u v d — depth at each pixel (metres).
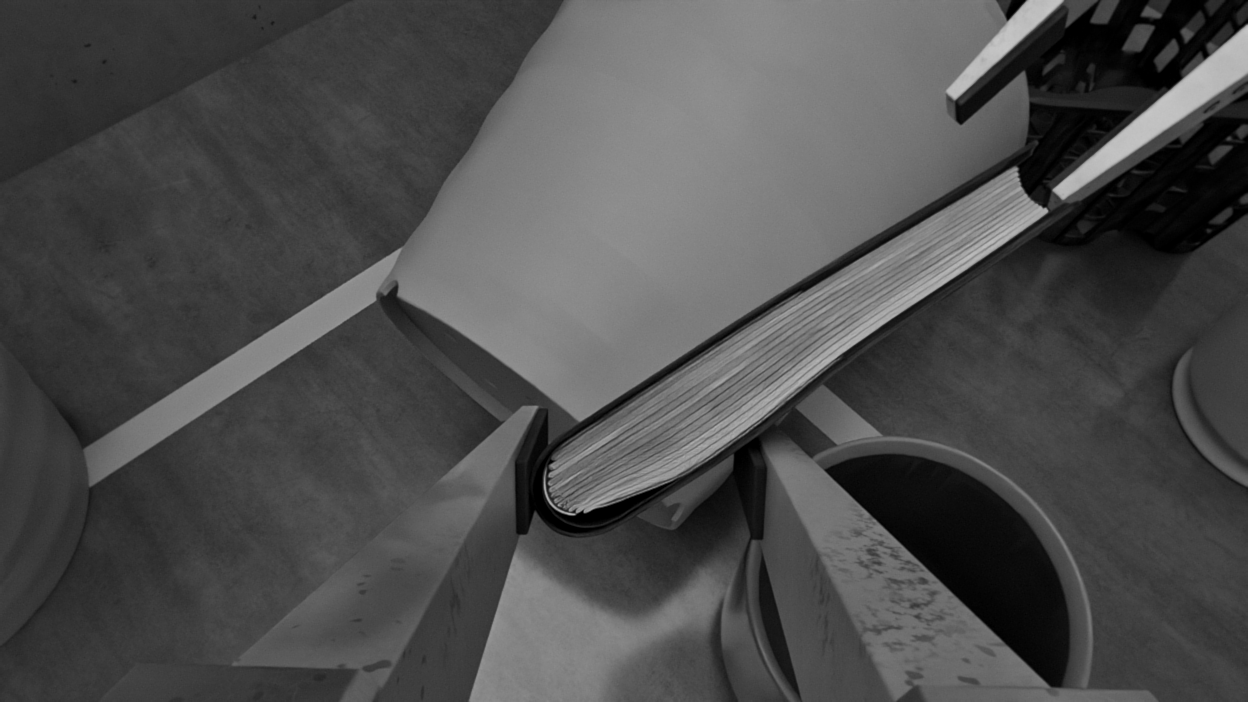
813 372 0.148
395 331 0.640
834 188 0.413
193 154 0.721
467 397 0.614
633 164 0.399
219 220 0.688
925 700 0.063
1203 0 0.717
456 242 0.414
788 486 0.124
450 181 0.456
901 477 0.456
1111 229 0.672
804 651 0.107
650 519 0.522
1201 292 0.667
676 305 0.394
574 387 0.386
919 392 0.621
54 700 0.512
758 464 0.142
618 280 0.390
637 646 0.532
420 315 0.494
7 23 0.734
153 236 0.679
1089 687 0.524
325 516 0.570
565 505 0.147
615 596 0.547
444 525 0.106
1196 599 0.551
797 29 0.407
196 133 0.732
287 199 0.699
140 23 0.810
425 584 0.090
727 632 0.458
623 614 0.541
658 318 0.393
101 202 0.695
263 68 0.771
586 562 0.557
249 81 0.763
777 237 0.405
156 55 0.842
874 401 0.617
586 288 0.390
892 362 0.633
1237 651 0.536
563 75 0.433
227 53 0.892
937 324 0.649
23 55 0.761
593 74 0.422
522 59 0.781
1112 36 0.761
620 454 0.148
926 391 0.621
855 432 0.604
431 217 0.449
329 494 0.577
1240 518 0.578
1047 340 0.644
